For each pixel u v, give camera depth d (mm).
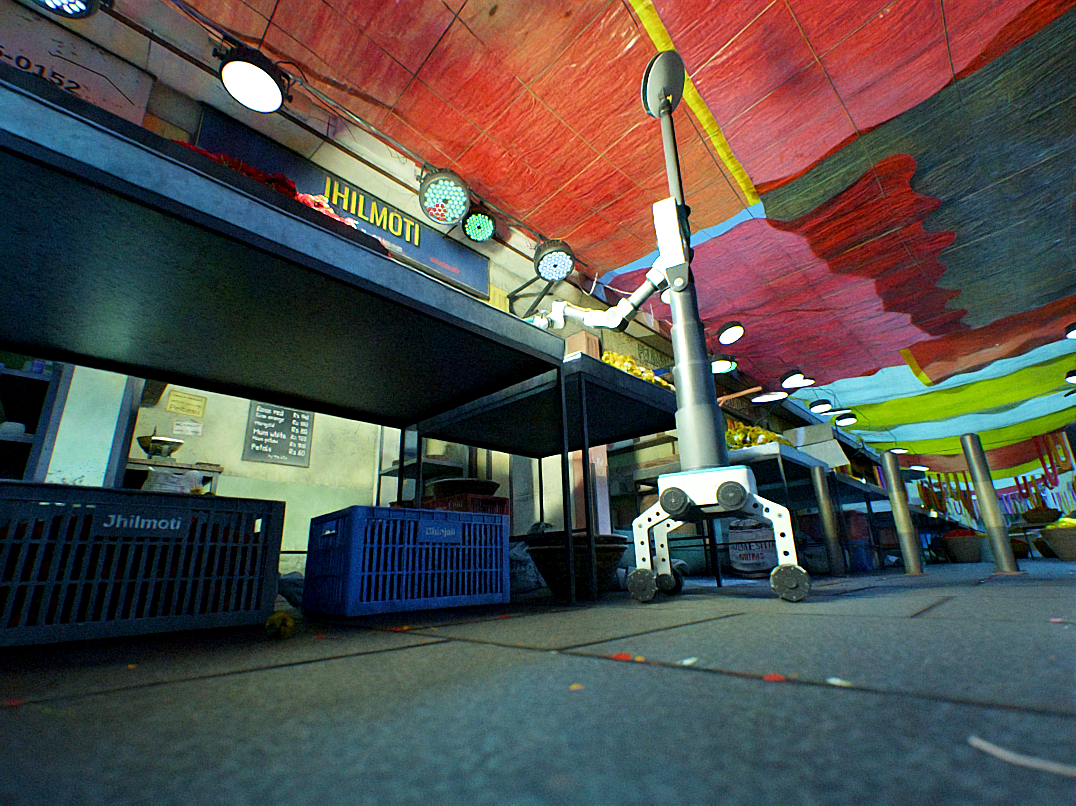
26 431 2913
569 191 3354
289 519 4201
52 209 1011
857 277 4436
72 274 1239
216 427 3962
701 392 1648
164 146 994
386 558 1355
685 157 3052
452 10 2244
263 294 1340
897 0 2259
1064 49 2556
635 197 3388
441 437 2787
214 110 2627
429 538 1399
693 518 1650
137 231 1080
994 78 2683
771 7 2275
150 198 960
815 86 2628
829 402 6144
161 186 977
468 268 3759
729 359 4497
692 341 1715
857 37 2403
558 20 2262
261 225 1105
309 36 2342
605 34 2349
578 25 2305
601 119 2796
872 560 5156
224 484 3912
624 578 2220
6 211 1015
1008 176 3402
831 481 4170
